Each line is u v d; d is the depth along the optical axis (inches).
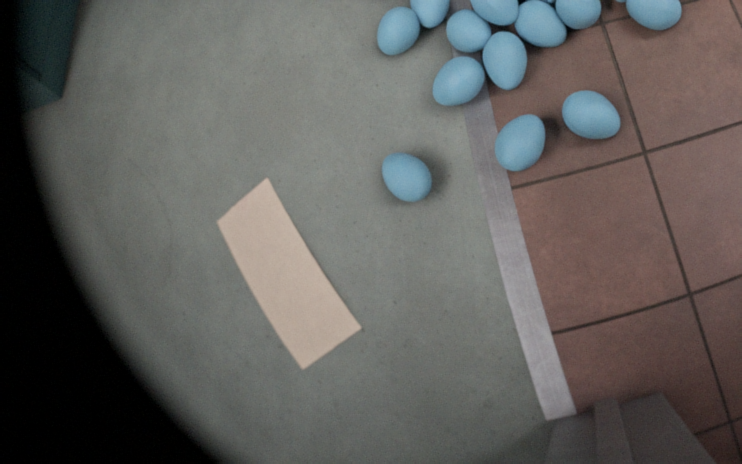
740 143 27.17
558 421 19.51
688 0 31.37
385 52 28.89
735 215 25.31
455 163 26.72
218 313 21.32
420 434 19.30
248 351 20.45
